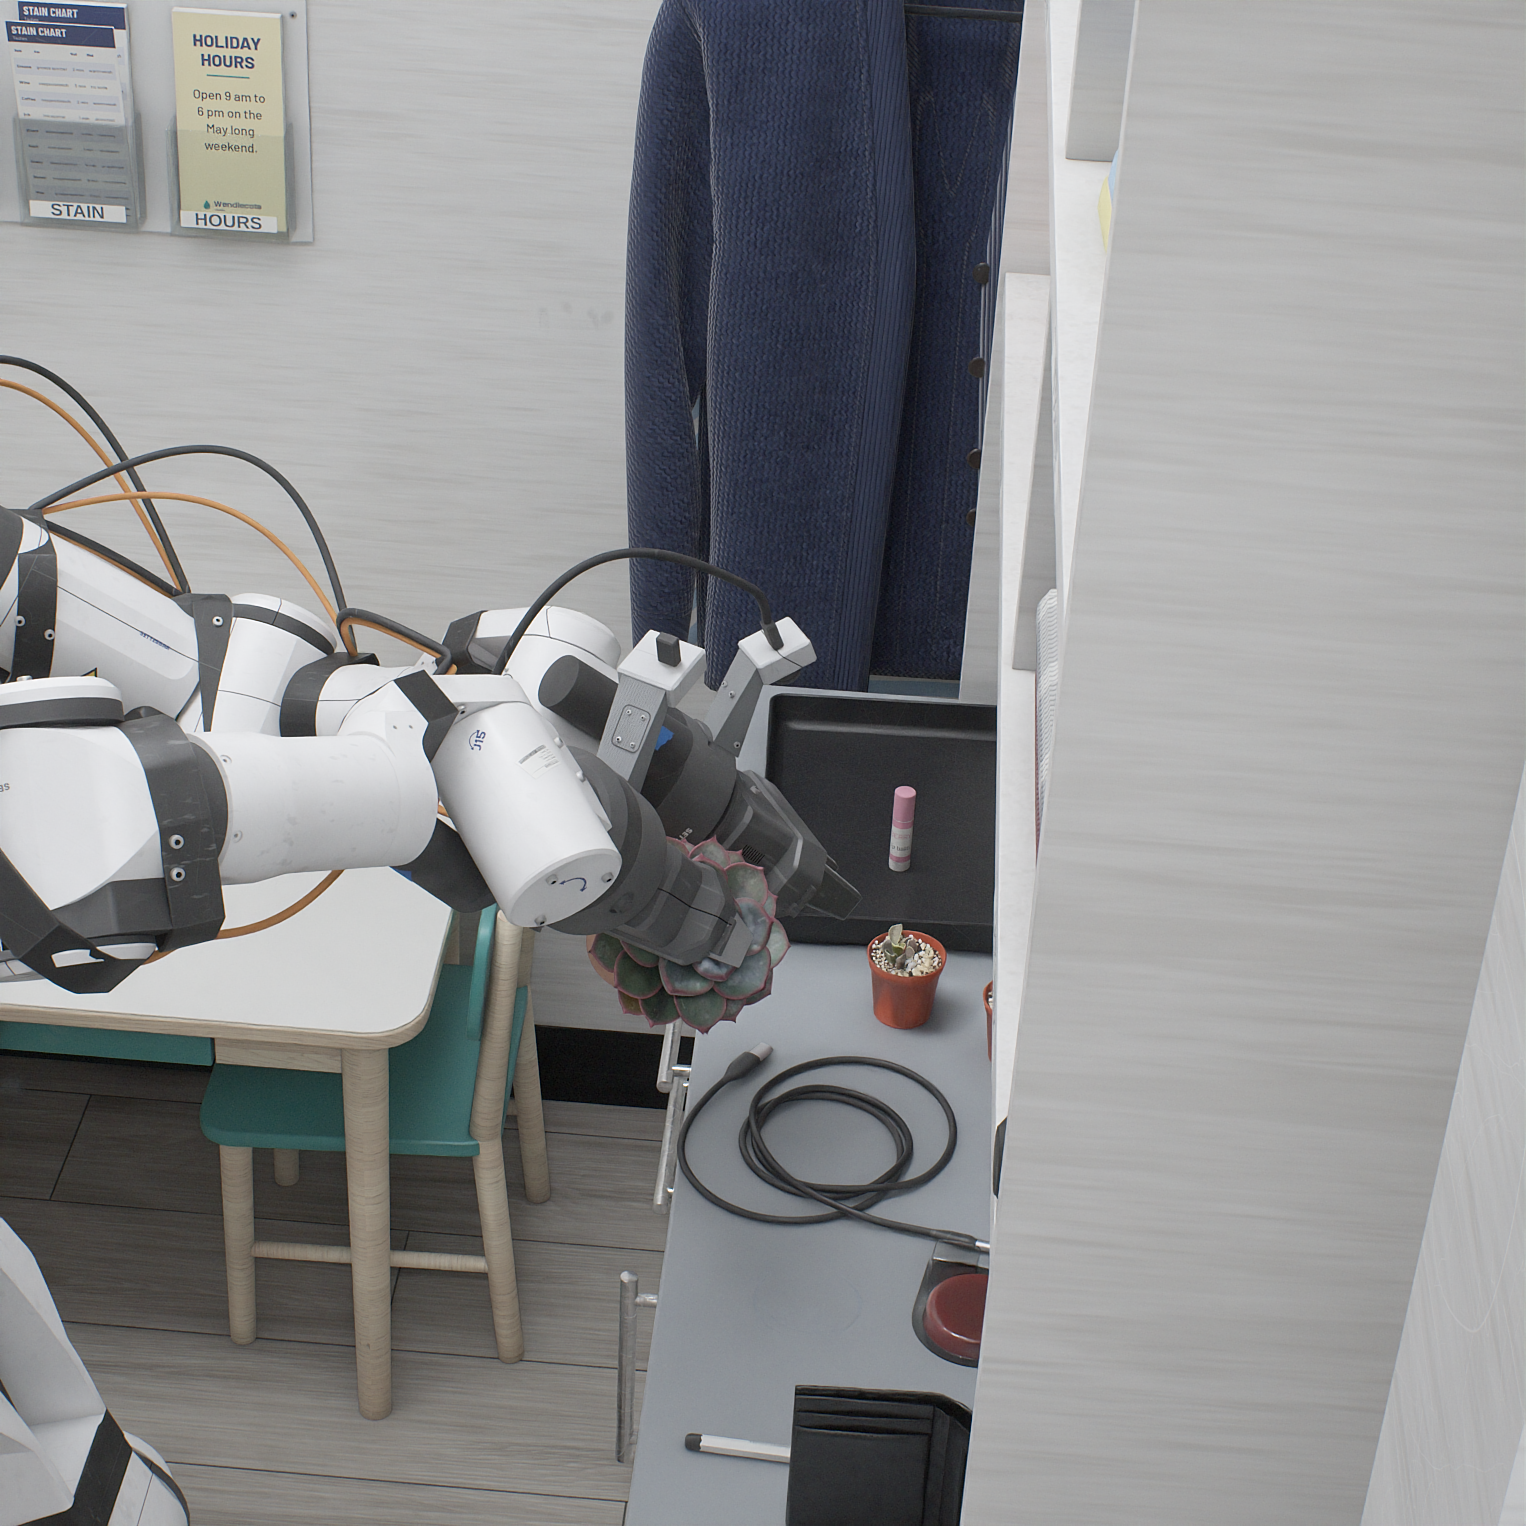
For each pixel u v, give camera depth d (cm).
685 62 236.5
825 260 244.1
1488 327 107.6
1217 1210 129.6
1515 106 103.3
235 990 278.2
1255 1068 125.5
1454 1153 75.8
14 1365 205.7
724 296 245.1
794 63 234.9
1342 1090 125.8
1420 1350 78.1
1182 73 103.5
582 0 280.9
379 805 148.4
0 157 292.3
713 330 247.2
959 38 237.6
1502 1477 67.6
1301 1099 126.2
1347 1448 136.4
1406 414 109.6
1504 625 113.9
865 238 243.3
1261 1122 127.0
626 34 282.3
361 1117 284.3
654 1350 188.7
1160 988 123.7
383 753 149.9
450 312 298.4
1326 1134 127.1
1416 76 103.0
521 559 312.4
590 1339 316.7
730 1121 207.3
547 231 293.2
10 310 301.3
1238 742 117.3
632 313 246.8
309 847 145.9
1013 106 237.3
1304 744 117.2
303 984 279.5
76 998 276.1
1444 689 115.5
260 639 200.3
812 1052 213.9
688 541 257.6
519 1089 325.4
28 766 138.5
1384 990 123.0
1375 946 121.9
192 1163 336.5
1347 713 116.3
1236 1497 138.5
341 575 314.8
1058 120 170.4
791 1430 183.6
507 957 285.8
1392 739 116.8
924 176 243.8
